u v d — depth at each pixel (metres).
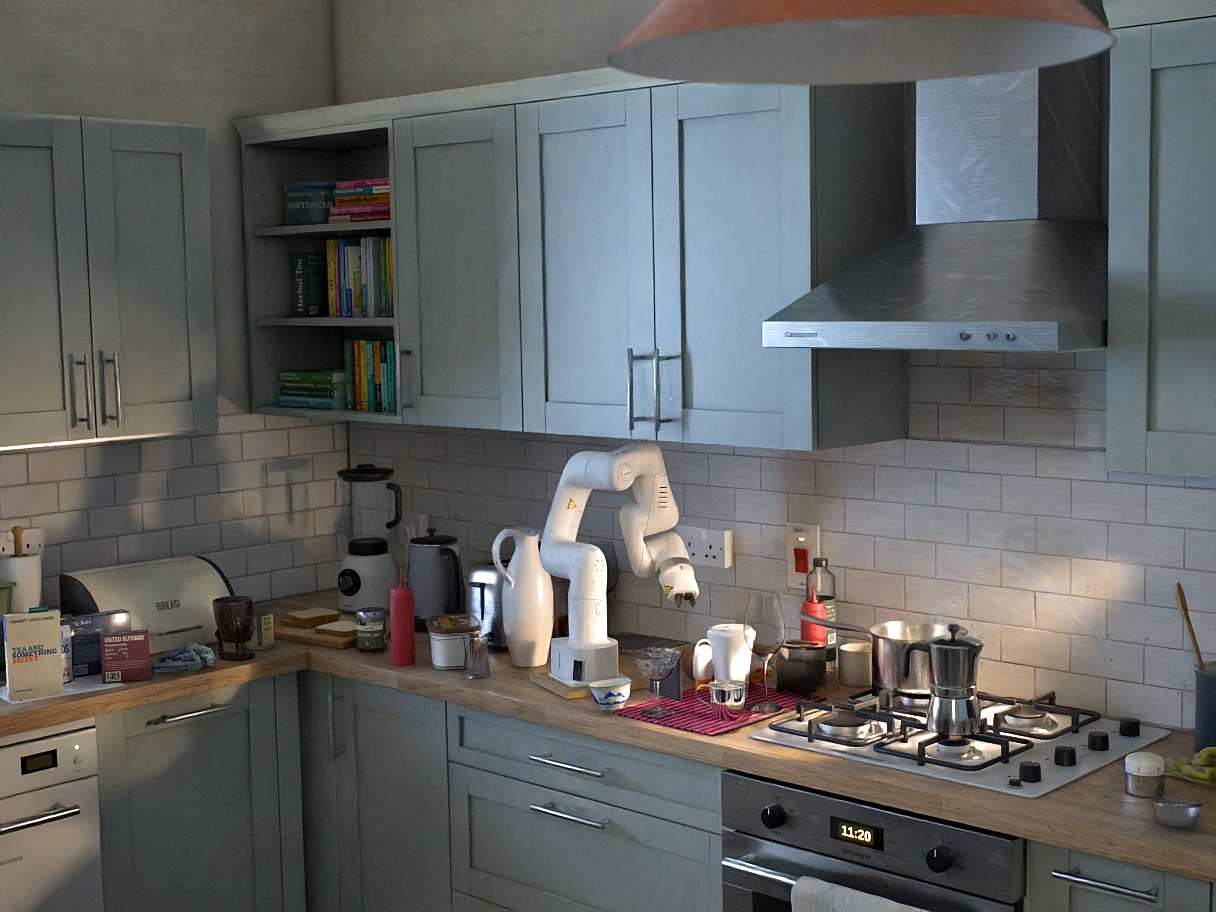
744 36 1.259
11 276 3.620
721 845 3.111
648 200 3.432
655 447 3.553
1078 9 1.044
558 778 3.397
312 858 4.006
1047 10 1.009
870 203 3.297
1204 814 2.599
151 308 3.873
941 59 1.270
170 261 3.903
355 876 3.894
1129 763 2.699
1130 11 2.682
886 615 3.505
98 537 4.157
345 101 4.596
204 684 3.685
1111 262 2.752
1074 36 1.160
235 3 4.372
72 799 3.493
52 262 3.687
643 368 3.480
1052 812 2.623
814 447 3.207
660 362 3.447
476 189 3.793
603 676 3.460
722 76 1.281
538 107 3.625
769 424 3.267
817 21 1.264
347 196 4.188
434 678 3.597
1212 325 2.653
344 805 3.900
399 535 4.492
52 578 4.071
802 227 3.173
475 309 3.829
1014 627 3.299
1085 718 3.151
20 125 3.608
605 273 3.542
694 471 3.834
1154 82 2.685
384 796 3.807
